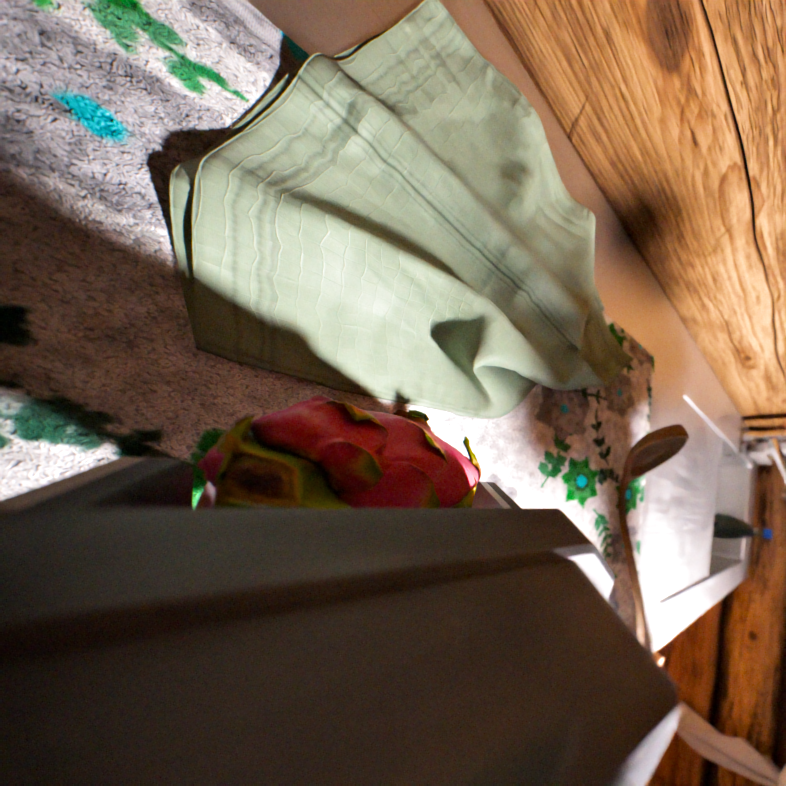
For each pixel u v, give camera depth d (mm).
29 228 82
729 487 1089
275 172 114
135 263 95
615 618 53
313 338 128
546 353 227
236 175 104
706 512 656
